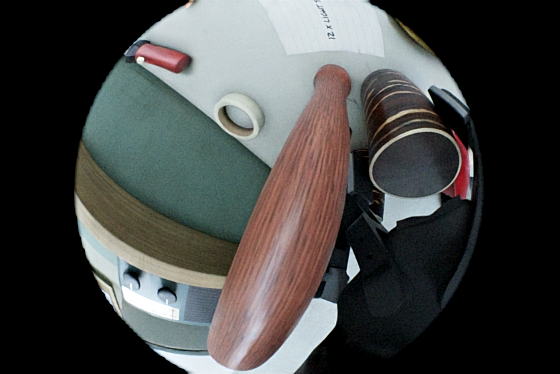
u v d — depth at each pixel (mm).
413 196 65
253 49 84
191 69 110
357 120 133
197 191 230
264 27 53
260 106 174
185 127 198
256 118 173
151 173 156
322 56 76
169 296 68
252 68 111
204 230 239
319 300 238
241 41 72
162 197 175
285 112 171
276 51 84
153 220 120
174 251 93
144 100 108
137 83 71
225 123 213
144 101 109
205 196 243
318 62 85
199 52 81
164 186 178
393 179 64
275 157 306
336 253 67
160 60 52
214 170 256
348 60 68
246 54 91
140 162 135
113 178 84
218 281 100
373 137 60
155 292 64
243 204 312
